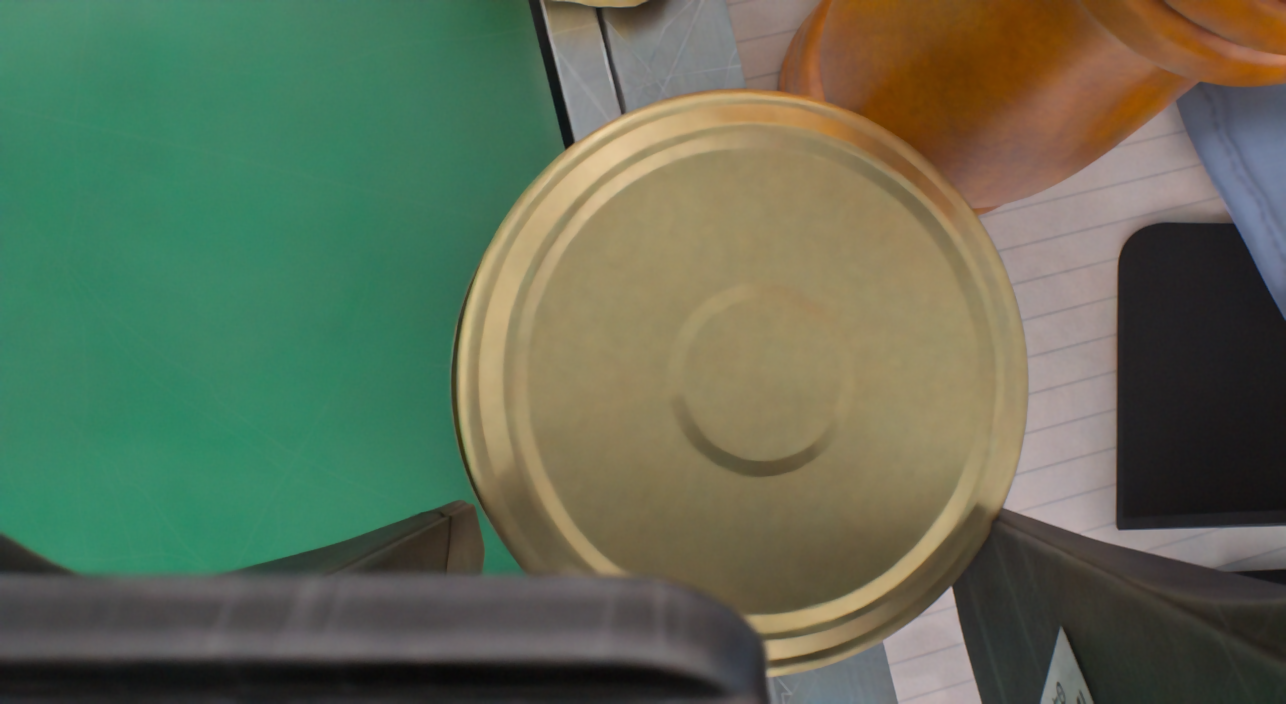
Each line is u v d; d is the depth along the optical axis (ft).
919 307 0.424
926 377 0.423
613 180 0.401
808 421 0.412
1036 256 0.687
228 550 0.612
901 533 0.419
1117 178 0.696
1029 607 0.389
